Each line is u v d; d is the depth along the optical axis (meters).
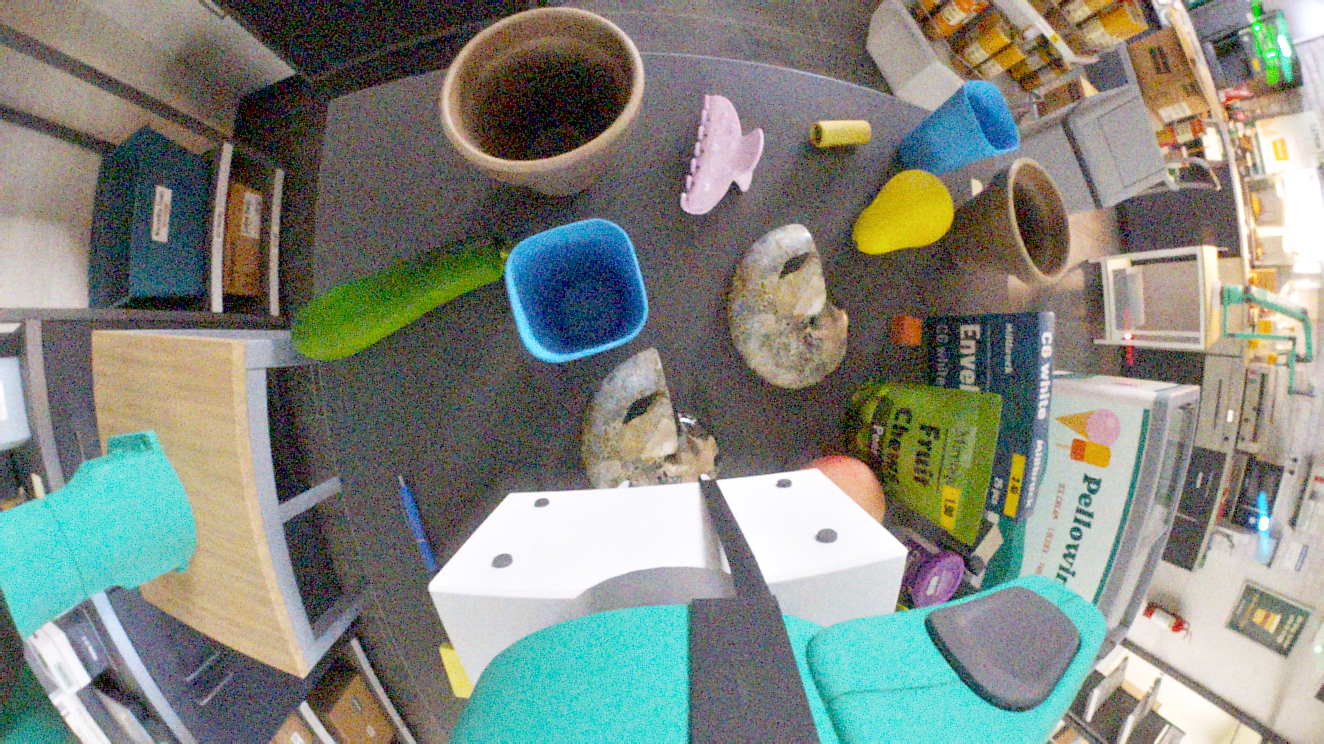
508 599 0.079
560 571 0.088
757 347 0.268
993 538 0.303
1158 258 1.241
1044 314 0.189
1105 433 0.832
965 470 0.191
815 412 0.301
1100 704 1.215
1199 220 0.881
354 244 0.225
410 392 0.251
